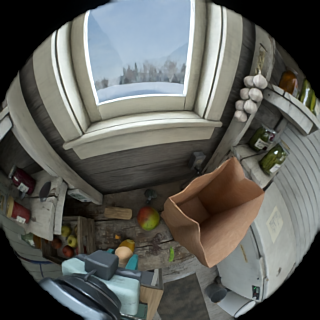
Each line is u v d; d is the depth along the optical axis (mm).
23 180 95
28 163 159
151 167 446
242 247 370
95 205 447
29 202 107
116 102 236
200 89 240
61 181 200
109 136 228
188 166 531
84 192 303
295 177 268
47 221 105
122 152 325
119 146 282
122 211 405
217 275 568
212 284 479
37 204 119
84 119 211
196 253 124
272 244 182
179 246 343
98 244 312
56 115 125
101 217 409
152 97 255
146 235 376
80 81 138
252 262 226
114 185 497
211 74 168
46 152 145
